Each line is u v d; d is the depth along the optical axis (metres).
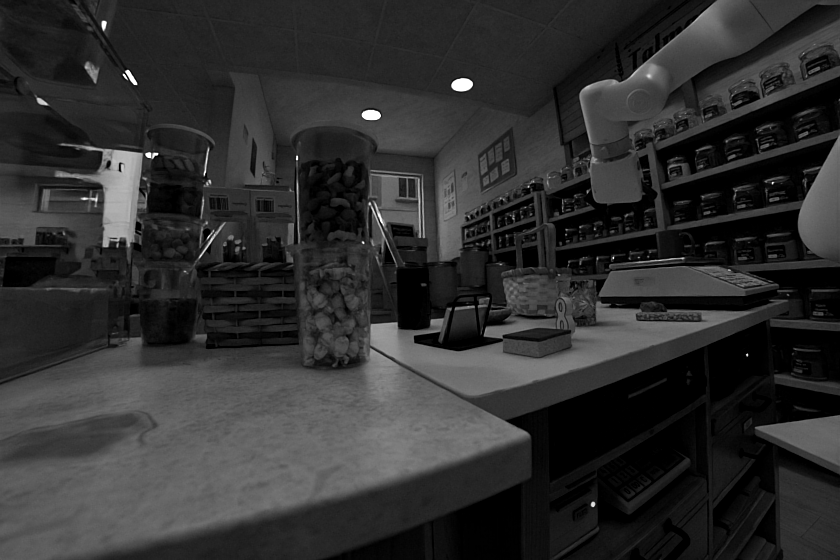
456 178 5.484
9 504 0.102
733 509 0.645
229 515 0.108
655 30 1.925
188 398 0.236
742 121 1.449
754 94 1.331
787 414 1.347
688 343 0.432
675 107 1.945
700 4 1.643
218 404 0.226
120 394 0.237
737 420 0.602
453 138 5.604
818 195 0.292
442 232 6.097
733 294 0.636
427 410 0.222
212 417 0.201
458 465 0.153
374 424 0.199
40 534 0.090
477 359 0.378
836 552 0.769
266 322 0.482
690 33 0.436
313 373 0.326
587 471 0.358
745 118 1.418
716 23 0.365
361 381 0.298
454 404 0.232
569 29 2.186
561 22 2.121
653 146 1.788
